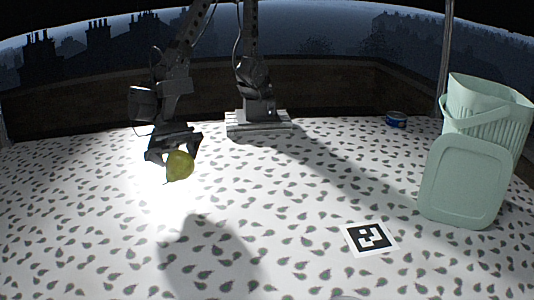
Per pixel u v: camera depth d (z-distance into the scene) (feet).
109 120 10.682
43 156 2.953
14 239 1.763
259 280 1.700
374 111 11.811
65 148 3.129
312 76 11.391
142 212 2.203
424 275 1.674
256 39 3.026
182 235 2.011
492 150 1.756
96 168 2.746
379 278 1.688
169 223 2.111
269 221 2.165
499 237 1.891
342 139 3.353
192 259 1.824
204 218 2.177
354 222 2.151
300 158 2.966
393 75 10.232
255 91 3.177
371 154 3.059
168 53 2.317
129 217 2.142
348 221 2.162
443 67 3.730
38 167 2.733
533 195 2.343
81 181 2.535
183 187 2.511
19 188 2.365
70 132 9.970
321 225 2.128
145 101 2.196
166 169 2.240
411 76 9.531
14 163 2.796
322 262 1.823
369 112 11.681
